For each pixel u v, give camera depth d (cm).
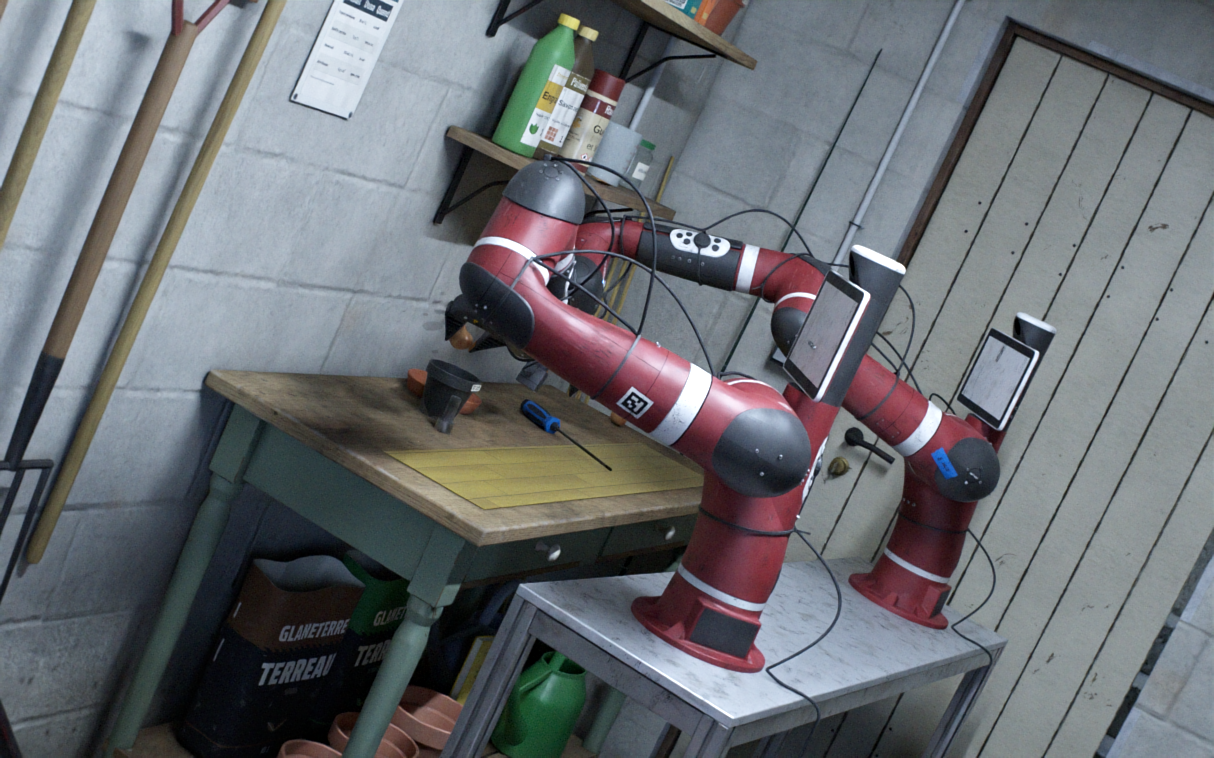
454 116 298.0
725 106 389.4
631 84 352.9
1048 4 362.1
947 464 296.1
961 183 376.4
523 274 210.9
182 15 214.4
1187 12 351.3
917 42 373.0
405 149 289.3
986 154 374.4
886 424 293.9
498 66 303.2
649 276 395.4
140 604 281.2
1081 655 363.5
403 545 259.5
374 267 297.8
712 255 303.8
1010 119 372.6
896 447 297.1
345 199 279.7
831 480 385.7
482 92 302.6
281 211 265.7
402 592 316.2
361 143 276.6
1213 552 557.6
